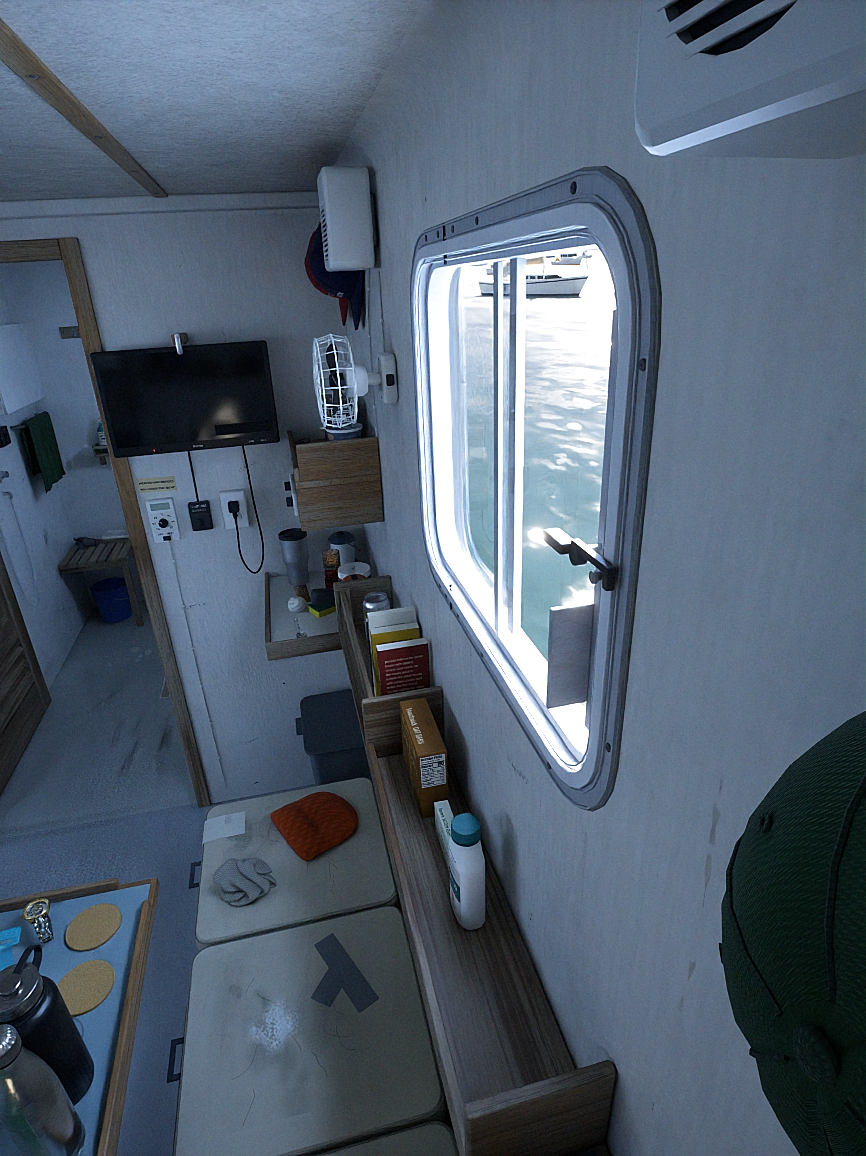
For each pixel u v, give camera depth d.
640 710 0.463
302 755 2.433
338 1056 1.183
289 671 2.277
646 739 0.460
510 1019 0.761
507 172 0.564
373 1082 1.141
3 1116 0.743
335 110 0.907
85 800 2.460
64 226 1.614
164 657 2.131
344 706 2.194
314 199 1.628
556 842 0.679
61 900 1.204
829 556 0.278
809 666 0.298
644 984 0.514
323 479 1.548
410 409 1.125
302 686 2.314
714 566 0.358
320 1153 1.063
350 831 1.673
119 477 1.875
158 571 2.026
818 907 0.183
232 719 2.300
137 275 1.696
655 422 0.395
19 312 3.315
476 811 1.042
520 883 0.840
